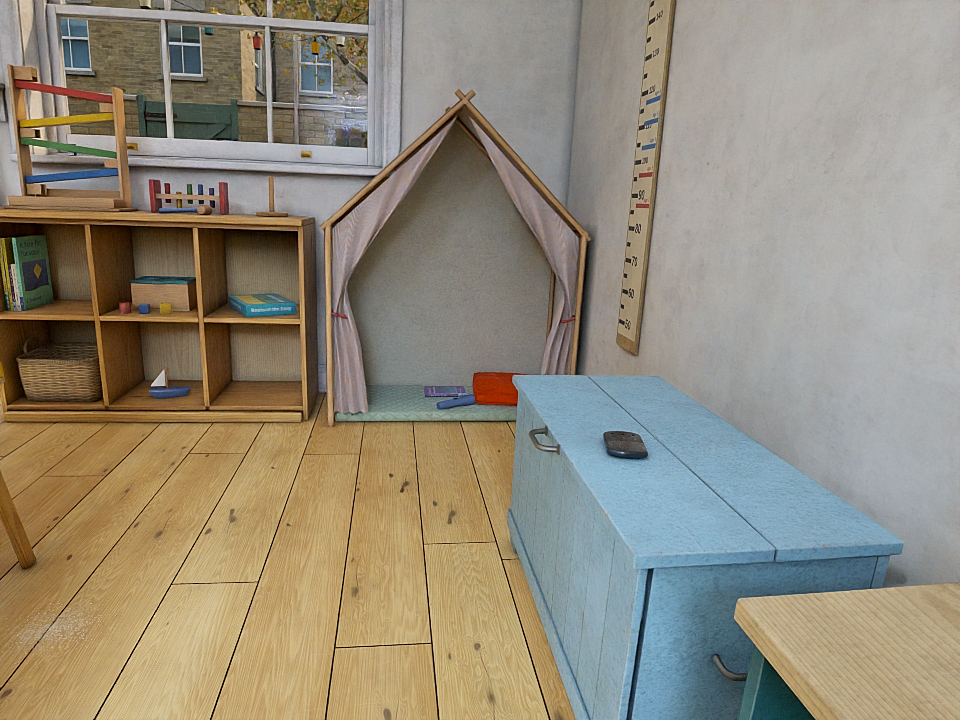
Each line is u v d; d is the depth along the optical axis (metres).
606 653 0.859
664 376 1.704
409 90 2.486
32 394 2.250
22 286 2.191
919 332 0.865
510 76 2.526
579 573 0.989
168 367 2.606
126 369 2.420
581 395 1.351
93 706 1.006
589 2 2.381
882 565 0.807
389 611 1.297
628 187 1.977
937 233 0.835
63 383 2.248
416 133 2.534
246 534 1.563
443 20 2.435
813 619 0.512
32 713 0.982
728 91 1.377
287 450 2.098
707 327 1.471
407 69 2.465
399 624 1.259
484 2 2.438
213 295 2.359
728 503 0.876
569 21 2.501
